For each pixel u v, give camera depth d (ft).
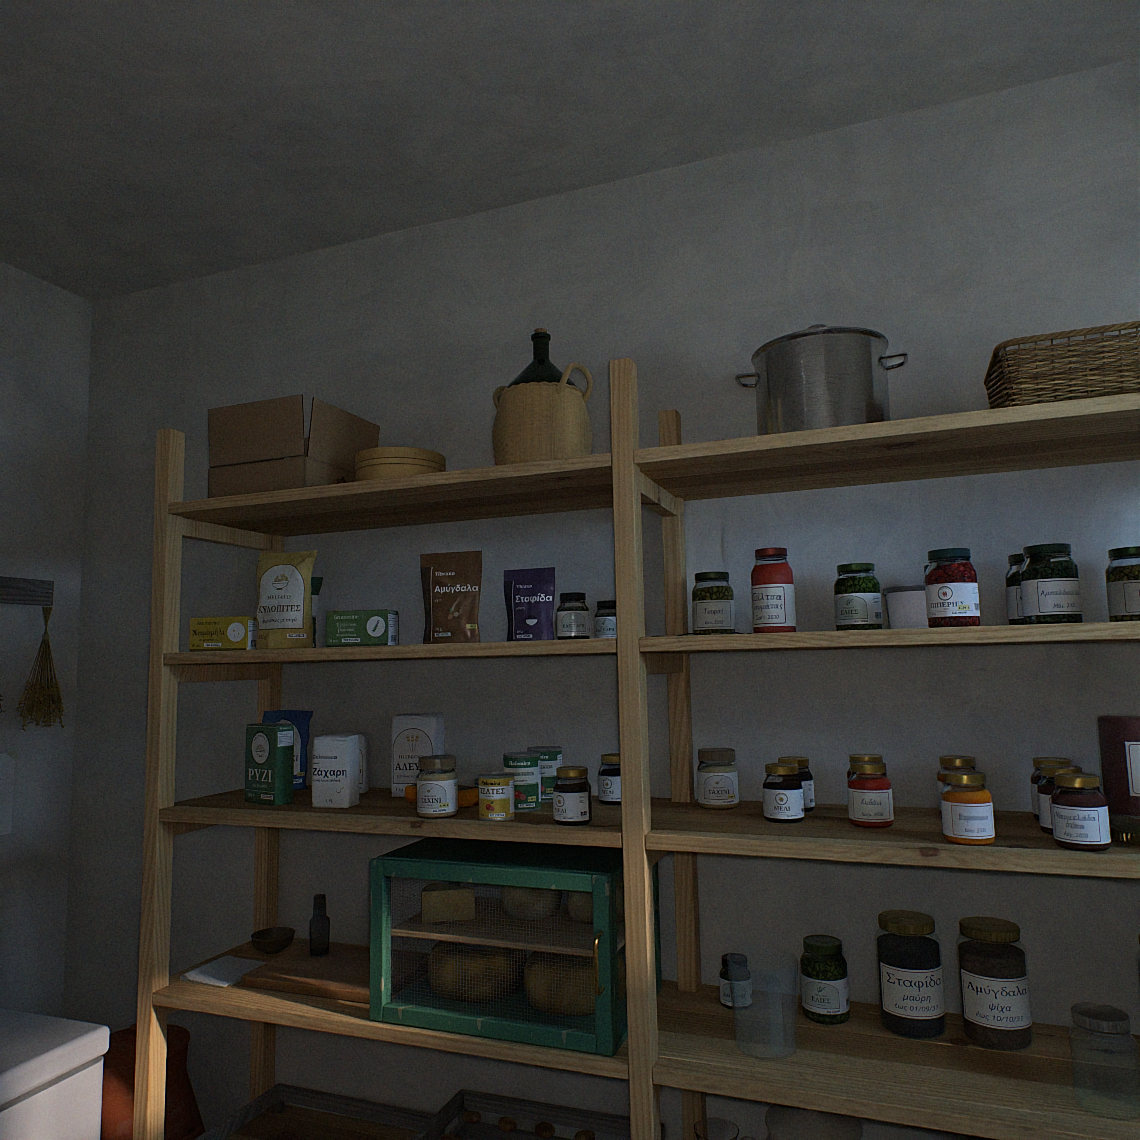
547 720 6.331
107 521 8.133
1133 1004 4.883
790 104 5.702
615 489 4.950
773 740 5.734
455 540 6.756
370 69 5.286
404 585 6.885
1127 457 5.040
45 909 7.657
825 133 6.002
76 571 8.144
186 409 7.908
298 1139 6.291
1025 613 4.629
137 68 5.238
